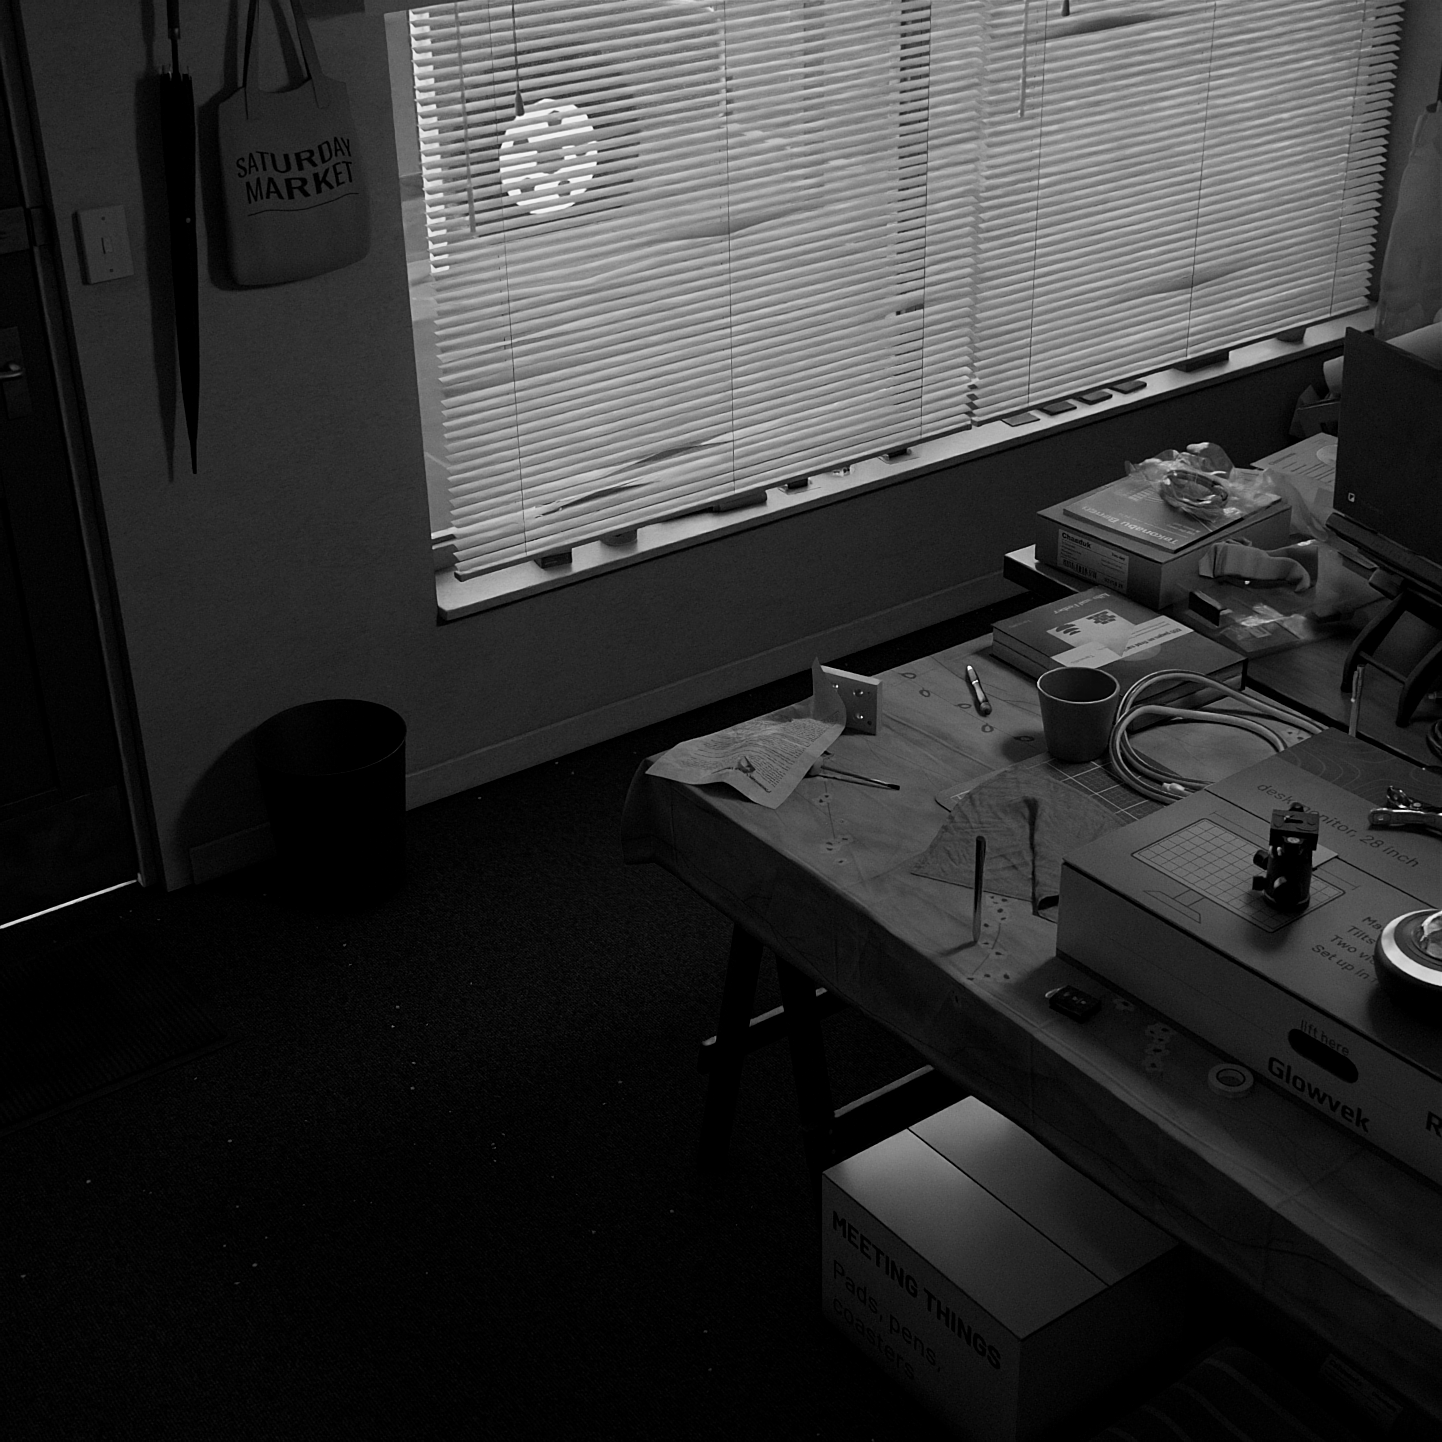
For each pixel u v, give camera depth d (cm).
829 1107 309.0
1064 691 298.9
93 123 346.8
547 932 395.5
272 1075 361.0
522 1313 312.7
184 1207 333.5
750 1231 326.5
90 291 356.9
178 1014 374.4
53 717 387.6
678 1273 319.1
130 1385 302.1
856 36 419.4
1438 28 526.6
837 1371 301.9
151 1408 298.4
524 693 440.1
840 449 483.1
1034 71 447.8
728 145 410.7
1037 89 451.1
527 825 427.4
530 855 418.0
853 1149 310.8
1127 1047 241.4
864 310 445.3
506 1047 366.4
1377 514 306.1
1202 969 237.2
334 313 383.7
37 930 399.1
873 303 447.7
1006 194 455.5
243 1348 307.8
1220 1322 308.5
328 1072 361.5
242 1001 379.0
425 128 373.8
